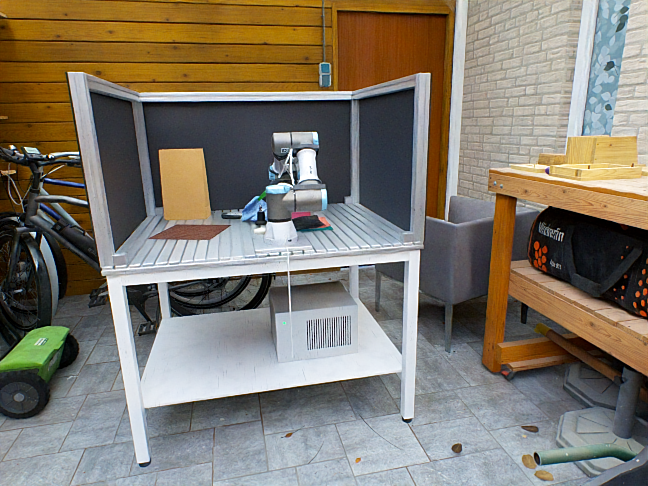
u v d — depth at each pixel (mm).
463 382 2138
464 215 2886
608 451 989
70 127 3063
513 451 1687
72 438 1809
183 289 3251
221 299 2765
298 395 2063
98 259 1410
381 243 1631
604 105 2394
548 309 1813
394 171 1885
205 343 2086
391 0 3316
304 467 1631
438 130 3705
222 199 2325
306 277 3646
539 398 2004
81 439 1802
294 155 1704
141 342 2604
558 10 2510
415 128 1548
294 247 1554
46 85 2968
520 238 2476
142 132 2122
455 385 2116
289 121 2295
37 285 2277
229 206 2342
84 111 1293
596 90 2437
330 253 1575
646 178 1590
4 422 1918
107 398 2072
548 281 1877
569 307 1697
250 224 1992
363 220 2020
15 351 2003
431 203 3865
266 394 2076
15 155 2401
